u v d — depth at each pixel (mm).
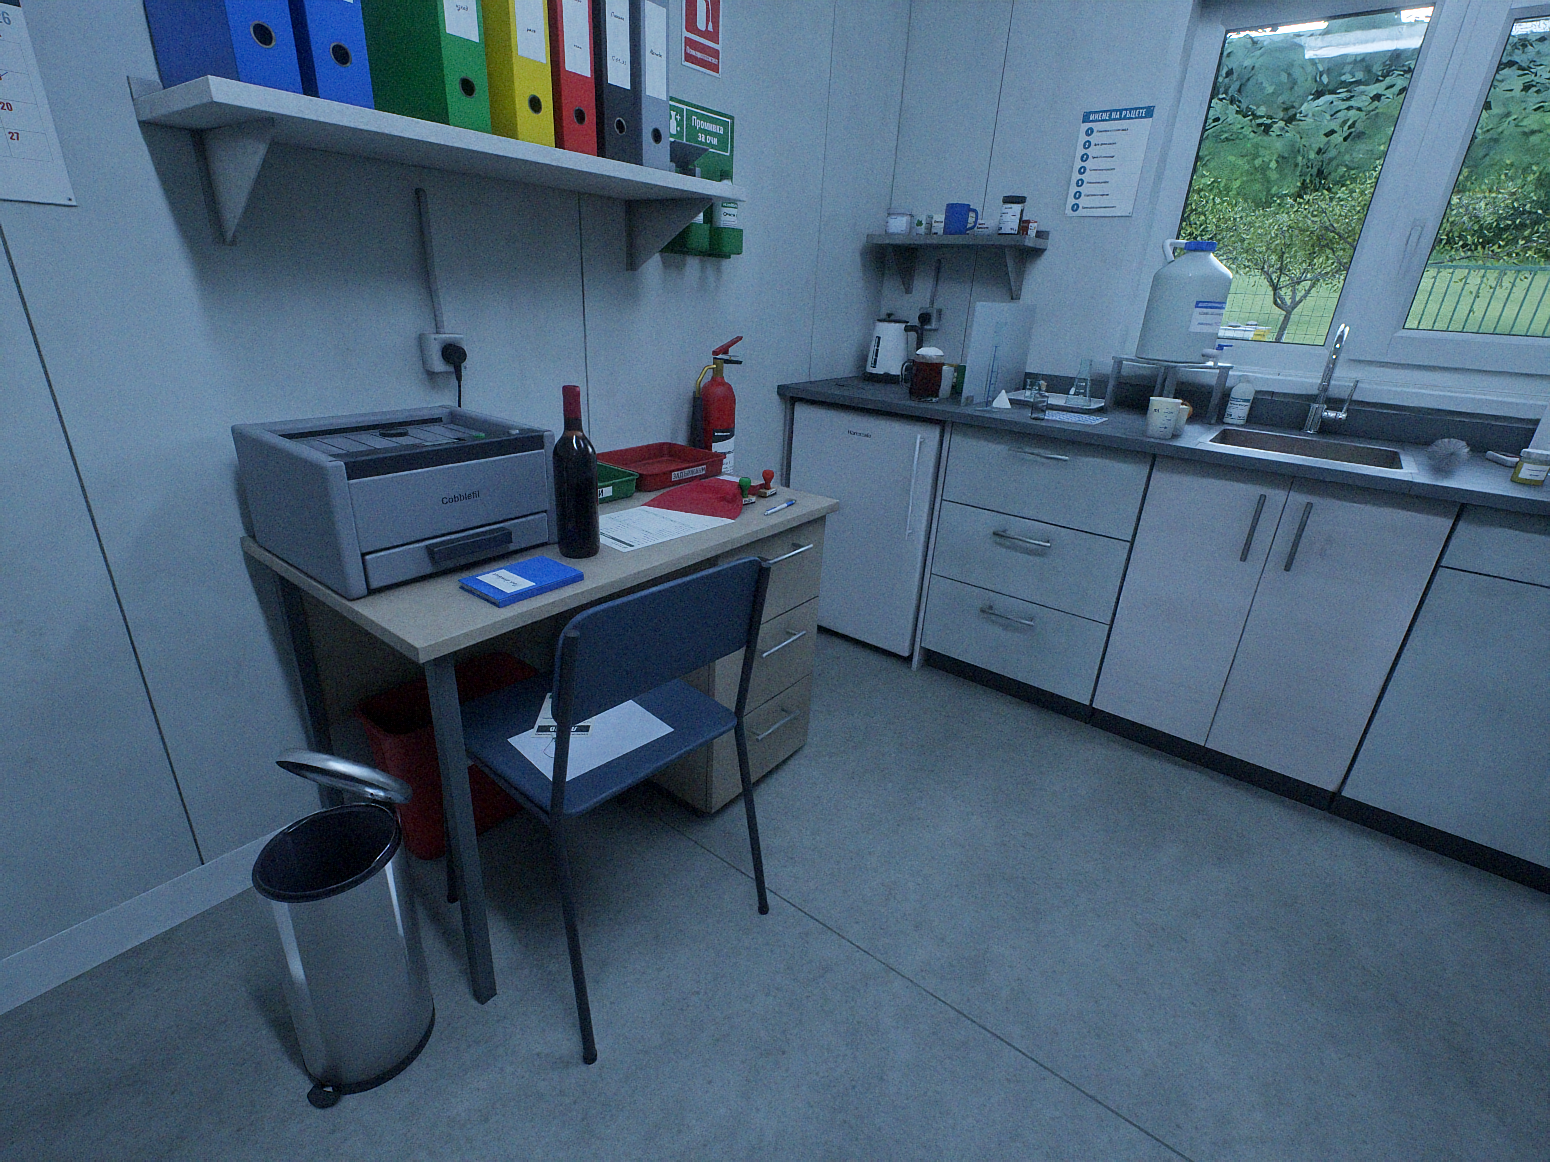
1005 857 1690
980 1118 1151
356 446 1230
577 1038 1238
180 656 1302
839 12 2211
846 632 2631
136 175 1089
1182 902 1590
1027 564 2148
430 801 1518
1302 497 1694
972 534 2230
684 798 1758
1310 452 1979
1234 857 1729
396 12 1138
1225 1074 1237
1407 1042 1309
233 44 908
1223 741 1946
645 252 1805
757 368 2360
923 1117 1148
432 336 1452
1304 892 1636
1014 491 2112
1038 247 2361
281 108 956
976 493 2186
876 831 1750
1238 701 1897
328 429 1270
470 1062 1191
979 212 2529
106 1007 1246
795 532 1667
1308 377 2097
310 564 1143
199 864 1422
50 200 1024
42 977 1263
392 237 1392
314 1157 1054
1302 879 1673
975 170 2500
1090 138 2264
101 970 1310
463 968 1351
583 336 1796
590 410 1874
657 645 1100
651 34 1372
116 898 1325
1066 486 2018
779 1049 1238
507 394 1675
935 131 2546
